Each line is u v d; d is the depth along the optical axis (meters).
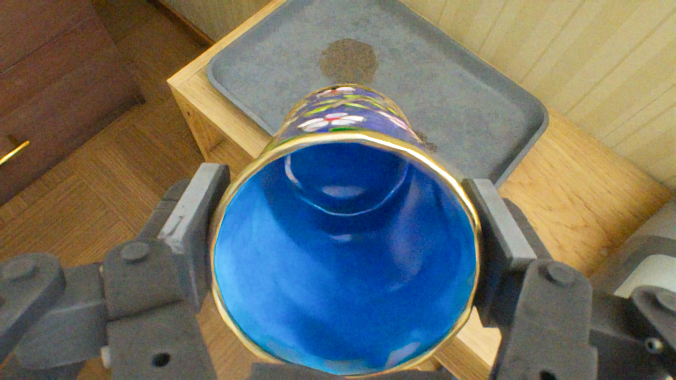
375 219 0.204
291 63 0.526
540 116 0.501
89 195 1.026
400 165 0.207
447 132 0.503
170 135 1.101
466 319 0.106
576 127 0.523
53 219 0.998
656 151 0.478
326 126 0.108
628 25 0.406
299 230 0.182
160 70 1.174
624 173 0.503
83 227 0.996
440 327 0.112
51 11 0.756
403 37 0.553
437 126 0.505
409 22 0.550
